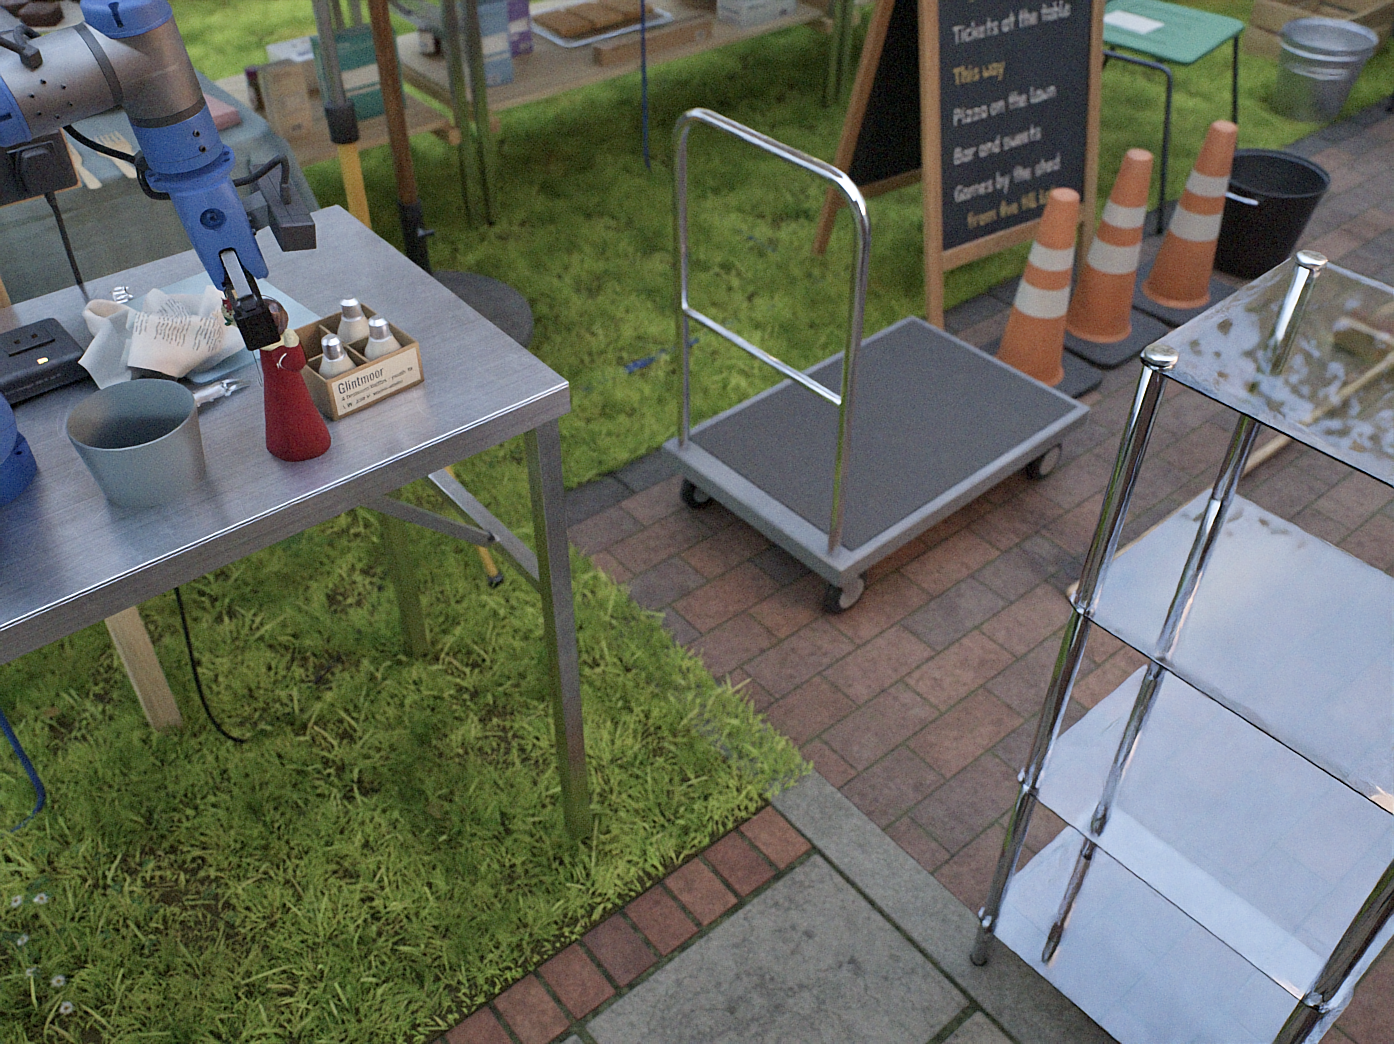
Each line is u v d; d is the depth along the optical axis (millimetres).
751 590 2303
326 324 1329
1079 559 2378
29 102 907
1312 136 3916
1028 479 2565
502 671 2138
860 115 2925
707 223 3353
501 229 3378
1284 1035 1310
